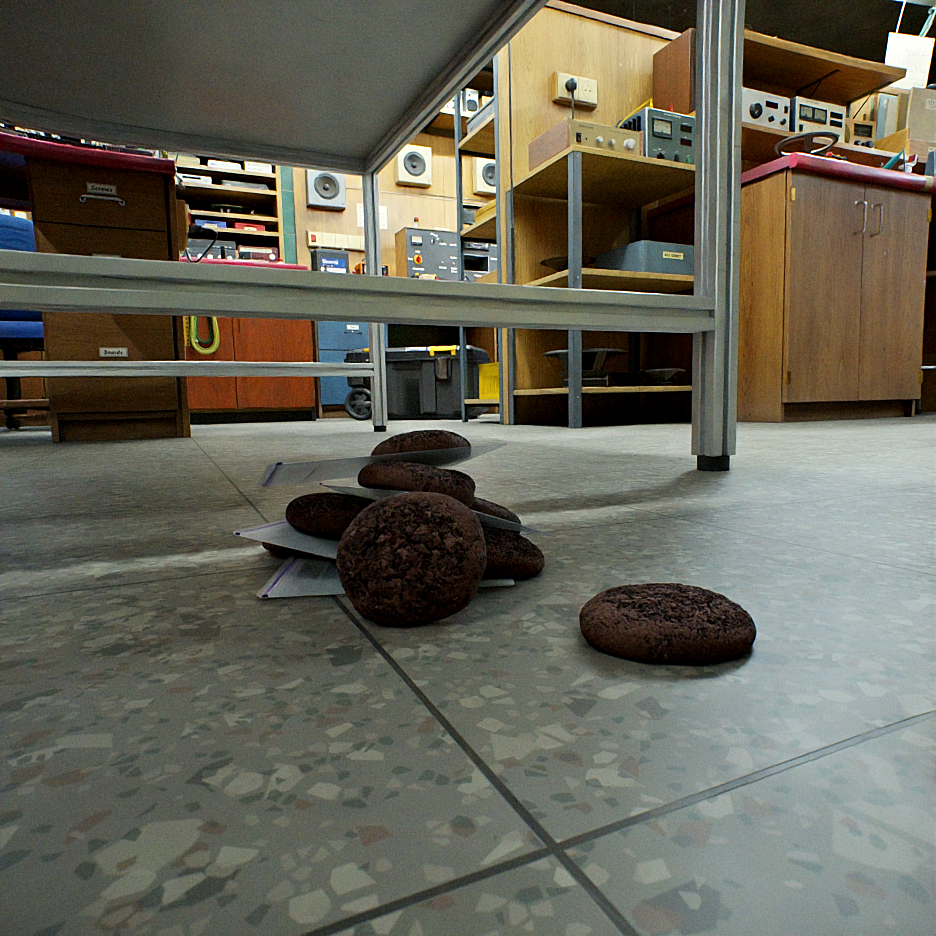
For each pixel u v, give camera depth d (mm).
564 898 135
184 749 196
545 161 2199
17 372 1720
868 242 2284
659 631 251
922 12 5528
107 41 1394
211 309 579
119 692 236
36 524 577
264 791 174
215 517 593
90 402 1902
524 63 2425
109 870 147
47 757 194
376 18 1305
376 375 2140
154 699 230
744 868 142
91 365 1791
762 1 5115
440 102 1601
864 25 5562
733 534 477
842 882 139
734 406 864
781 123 2647
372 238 2101
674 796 168
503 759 187
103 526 561
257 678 245
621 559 409
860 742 192
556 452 1211
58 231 1837
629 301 776
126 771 185
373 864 146
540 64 2452
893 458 987
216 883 141
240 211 4055
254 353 3359
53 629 304
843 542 446
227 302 584
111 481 893
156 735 205
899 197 2333
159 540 498
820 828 155
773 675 239
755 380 2277
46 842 158
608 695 225
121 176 1890
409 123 1720
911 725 202
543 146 2204
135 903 137
